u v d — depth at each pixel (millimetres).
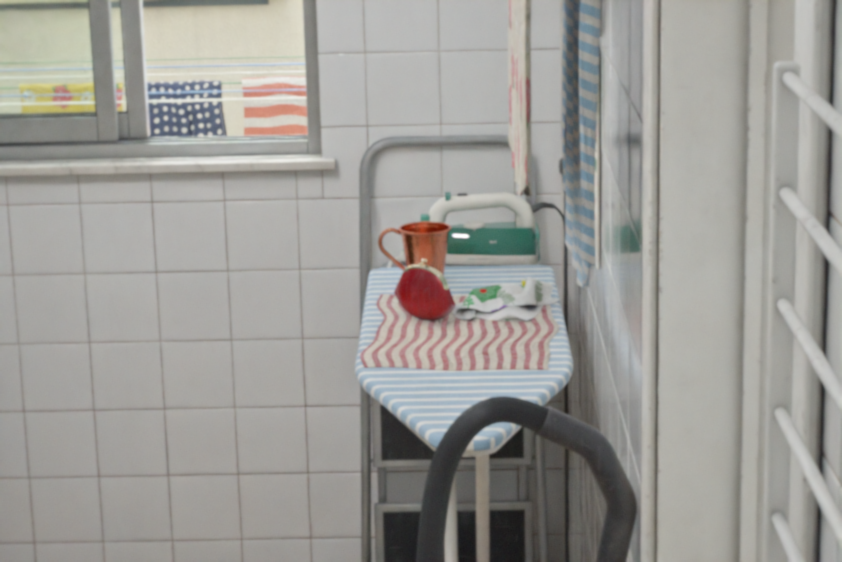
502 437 2795
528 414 2416
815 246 1166
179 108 4663
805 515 1211
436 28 3988
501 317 3339
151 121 4671
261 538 4279
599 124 2971
